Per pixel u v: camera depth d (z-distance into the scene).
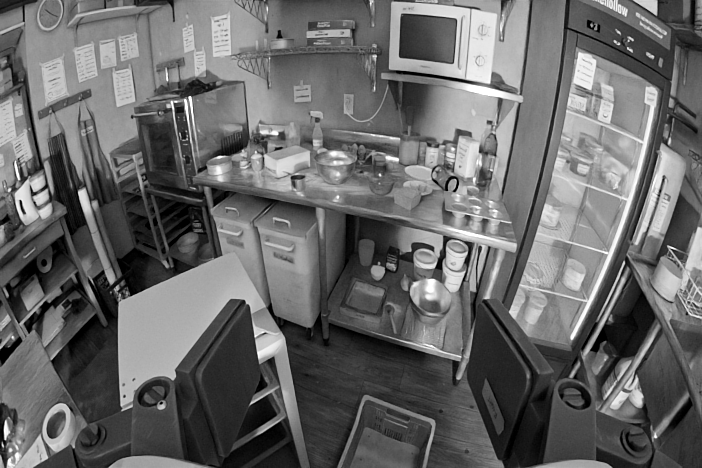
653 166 0.743
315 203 1.280
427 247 2.046
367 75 1.536
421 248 2.067
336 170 1.311
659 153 0.686
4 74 0.760
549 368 0.058
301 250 1.474
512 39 1.272
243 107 1.945
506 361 0.071
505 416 0.068
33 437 0.323
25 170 1.209
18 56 1.017
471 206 1.173
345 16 1.542
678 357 0.510
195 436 0.060
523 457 0.058
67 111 1.460
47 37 1.067
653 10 0.518
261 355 0.701
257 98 1.997
